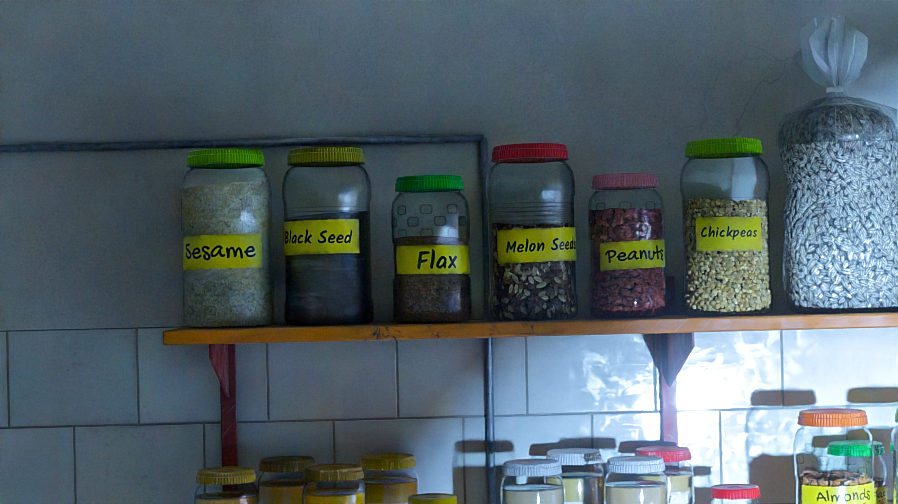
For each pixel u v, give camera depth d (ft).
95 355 7.968
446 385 8.015
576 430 8.029
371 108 8.030
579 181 8.053
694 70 8.080
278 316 7.997
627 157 8.062
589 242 8.048
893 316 7.219
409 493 7.666
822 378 8.070
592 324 7.180
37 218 7.973
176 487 7.968
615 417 8.037
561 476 7.803
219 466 7.975
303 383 7.996
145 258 7.984
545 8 8.064
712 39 8.085
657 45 8.077
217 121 8.007
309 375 7.998
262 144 7.968
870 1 8.112
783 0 8.100
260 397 7.989
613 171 8.059
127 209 7.986
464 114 8.043
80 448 7.959
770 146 8.084
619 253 7.465
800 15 8.101
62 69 7.990
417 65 8.041
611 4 8.074
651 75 8.073
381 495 7.624
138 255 7.983
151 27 8.006
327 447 7.993
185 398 7.978
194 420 7.977
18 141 7.977
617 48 8.071
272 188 8.009
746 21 8.092
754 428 8.055
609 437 8.034
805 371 8.068
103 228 7.981
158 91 8.001
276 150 8.013
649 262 7.479
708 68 8.082
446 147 8.037
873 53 8.108
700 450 8.045
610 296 7.489
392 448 8.002
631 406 8.040
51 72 7.988
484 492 8.011
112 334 7.973
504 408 8.021
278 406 7.990
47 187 7.977
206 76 8.010
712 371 8.054
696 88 8.078
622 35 8.073
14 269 7.965
